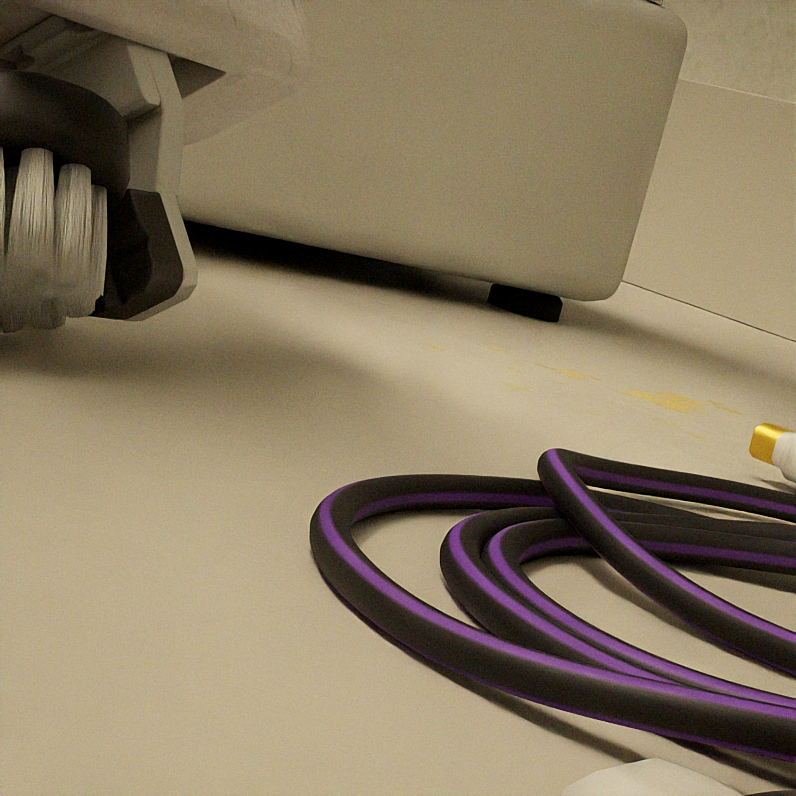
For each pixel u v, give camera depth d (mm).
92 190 296
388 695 176
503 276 571
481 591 208
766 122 828
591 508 249
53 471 228
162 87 333
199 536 216
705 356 617
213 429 280
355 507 234
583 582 244
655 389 484
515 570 218
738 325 808
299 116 513
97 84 329
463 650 184
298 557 218
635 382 487
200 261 498
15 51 328
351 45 516
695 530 270
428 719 172
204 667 170
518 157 558
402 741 164
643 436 393
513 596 205
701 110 862
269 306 442
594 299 595
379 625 195
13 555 188
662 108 585
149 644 172
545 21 550
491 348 477
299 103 512
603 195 581
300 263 564
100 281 293
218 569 204
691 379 532
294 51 372
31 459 231
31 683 154
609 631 222
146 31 325
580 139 569
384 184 535
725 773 179
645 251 881
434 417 345
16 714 146
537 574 242
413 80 530
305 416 311
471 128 546
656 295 858
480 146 550
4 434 240
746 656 227
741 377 578
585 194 576
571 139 568
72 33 324
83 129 286
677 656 219
